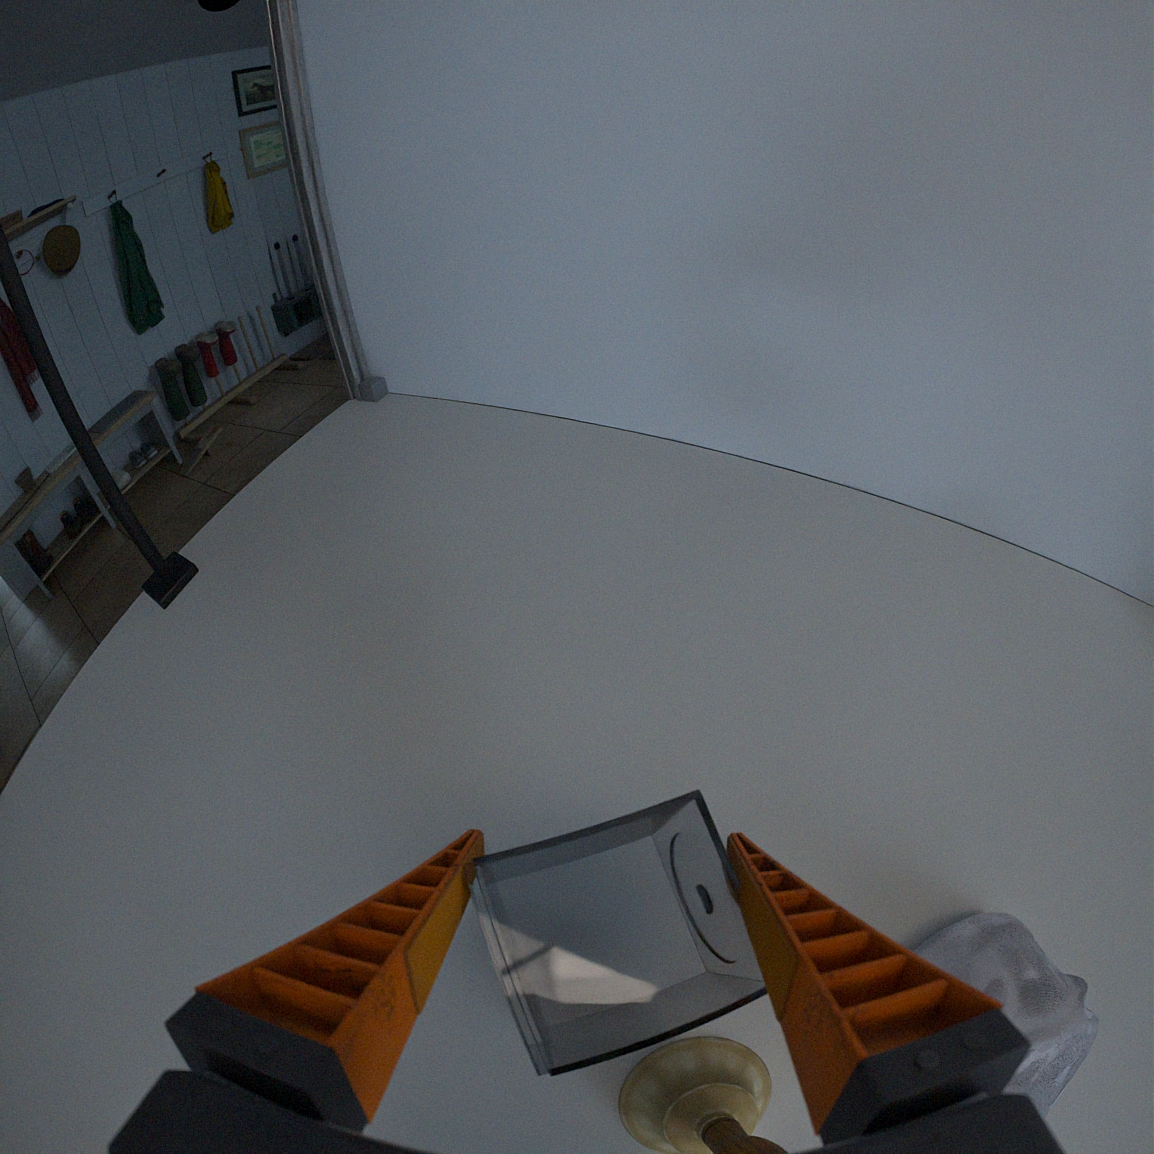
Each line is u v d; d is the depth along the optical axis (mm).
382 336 605
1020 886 211
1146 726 254
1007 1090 89
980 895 217
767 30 209
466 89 328
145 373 2073
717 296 411
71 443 1716
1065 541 378
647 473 509
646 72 275
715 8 207
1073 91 120
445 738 333
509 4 245
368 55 307
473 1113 165
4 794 258
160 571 427
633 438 552
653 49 255
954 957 169
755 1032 192
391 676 368
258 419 2435
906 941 211
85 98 861
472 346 564
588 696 350
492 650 380
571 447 547
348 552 460
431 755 325
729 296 406
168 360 2190
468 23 267
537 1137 155
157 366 2029
